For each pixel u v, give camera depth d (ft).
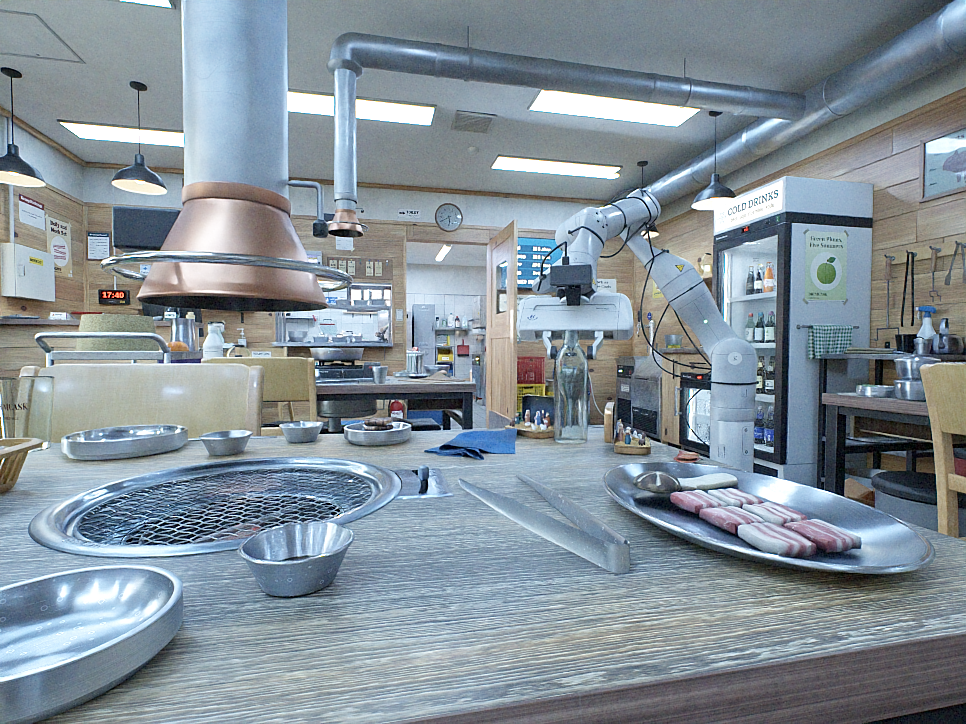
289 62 9.743
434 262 31.737
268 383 6.479
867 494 7.702
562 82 8.888
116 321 6.839
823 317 9.743
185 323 8.040
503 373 15.931
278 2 1.662
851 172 10.391
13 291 11.722
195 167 1.563
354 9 8.224
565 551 1.233
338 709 0.688
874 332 9.924
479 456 2.317
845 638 0.862
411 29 8.733
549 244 17.988
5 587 0.868
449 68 8.448
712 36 8.905
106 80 10.411
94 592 0.930
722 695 0.772
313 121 12.249
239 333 16.058
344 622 0.909
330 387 7.148
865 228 9.904
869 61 8.655
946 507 4.255
